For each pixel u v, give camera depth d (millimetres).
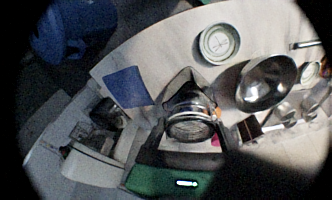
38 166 364
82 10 301
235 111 326
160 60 222
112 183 404
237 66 202
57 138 653
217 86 258
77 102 983
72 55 443
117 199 492
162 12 651
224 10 119
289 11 68
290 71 122
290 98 223
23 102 709
